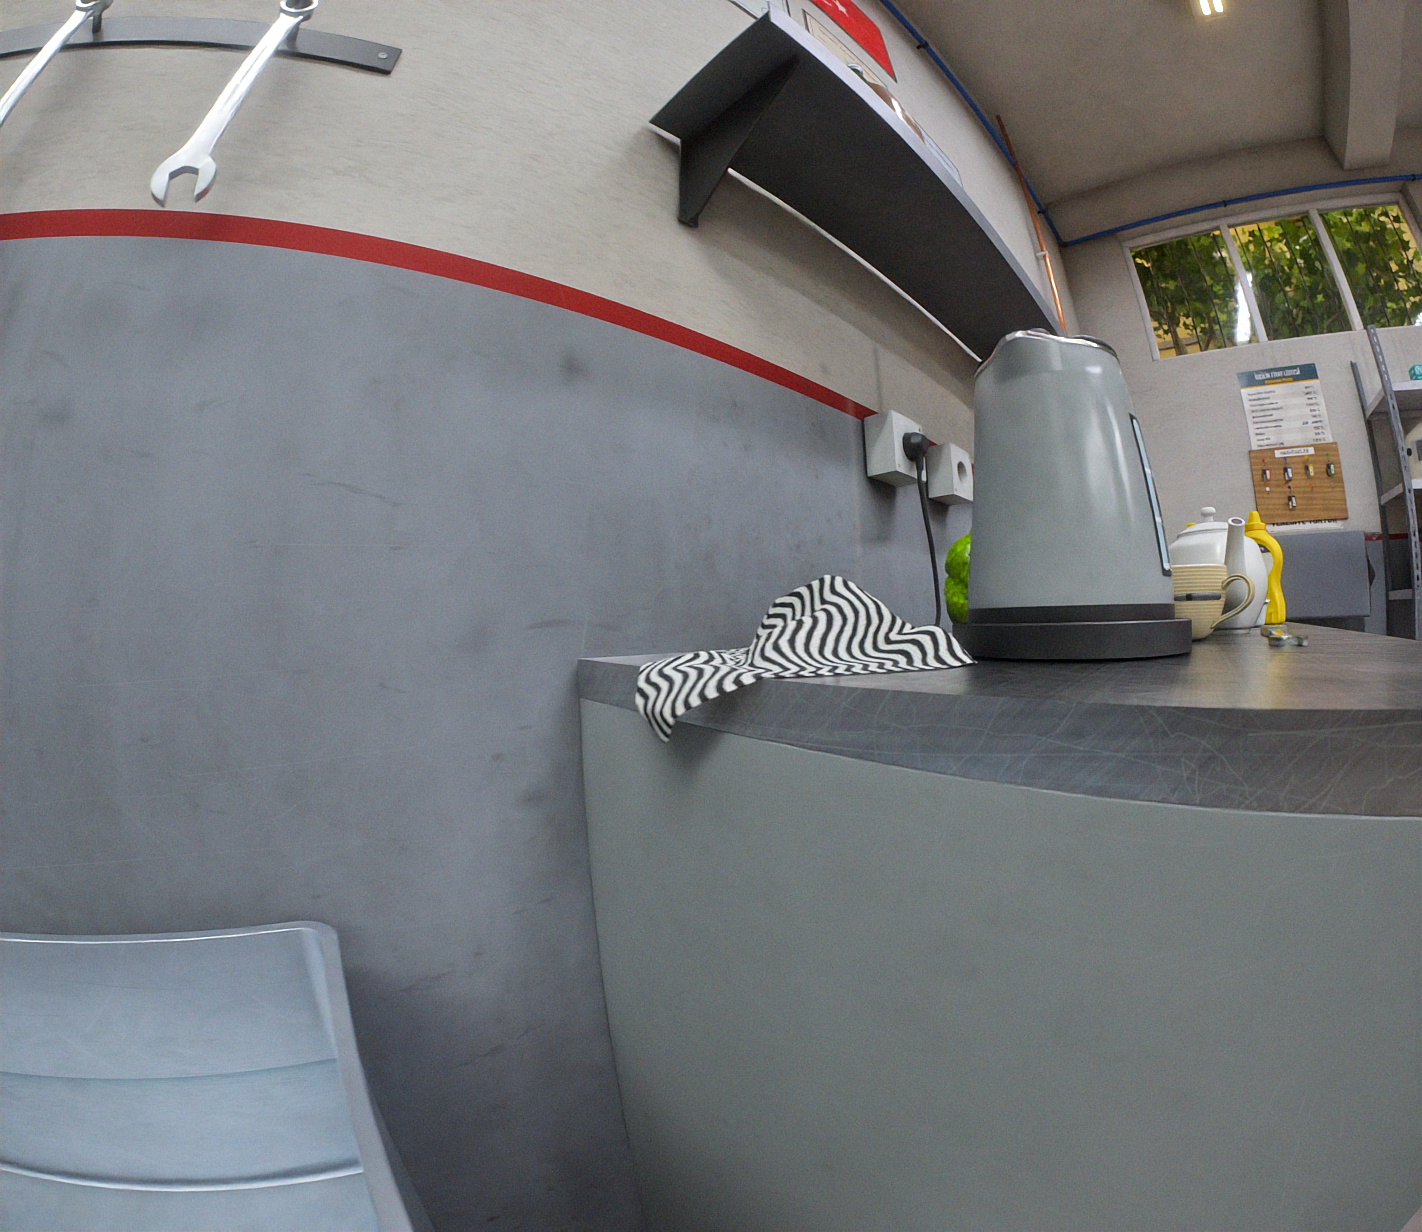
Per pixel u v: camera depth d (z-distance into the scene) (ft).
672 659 1.081
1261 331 5.141
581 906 1.335
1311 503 4.733
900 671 0.890
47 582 0.505
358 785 0.981
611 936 1.272
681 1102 1.054
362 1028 0.885
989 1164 0.471
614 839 1.229
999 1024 0.512
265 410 0.845
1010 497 1.031
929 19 4.083
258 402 0.832
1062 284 6.822
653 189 1.543
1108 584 0.885
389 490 1.051
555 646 1.331
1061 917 0.478
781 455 1.926
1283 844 0.307
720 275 1.746
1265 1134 0.217
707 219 1.709
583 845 1.354
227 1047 0.574
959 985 0.563
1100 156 5.811
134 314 0.589
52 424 0.485
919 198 1.891
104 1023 0.384
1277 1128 0.209
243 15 0.502
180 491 0.725
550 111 1.255
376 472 1.029
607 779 1.245
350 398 0.977
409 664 1.081
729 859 0.906
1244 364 5.309
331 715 0.953
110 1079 0.335
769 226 1.943
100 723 0.587
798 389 2.009
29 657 0.469
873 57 2.970
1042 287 5.555
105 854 0.550
